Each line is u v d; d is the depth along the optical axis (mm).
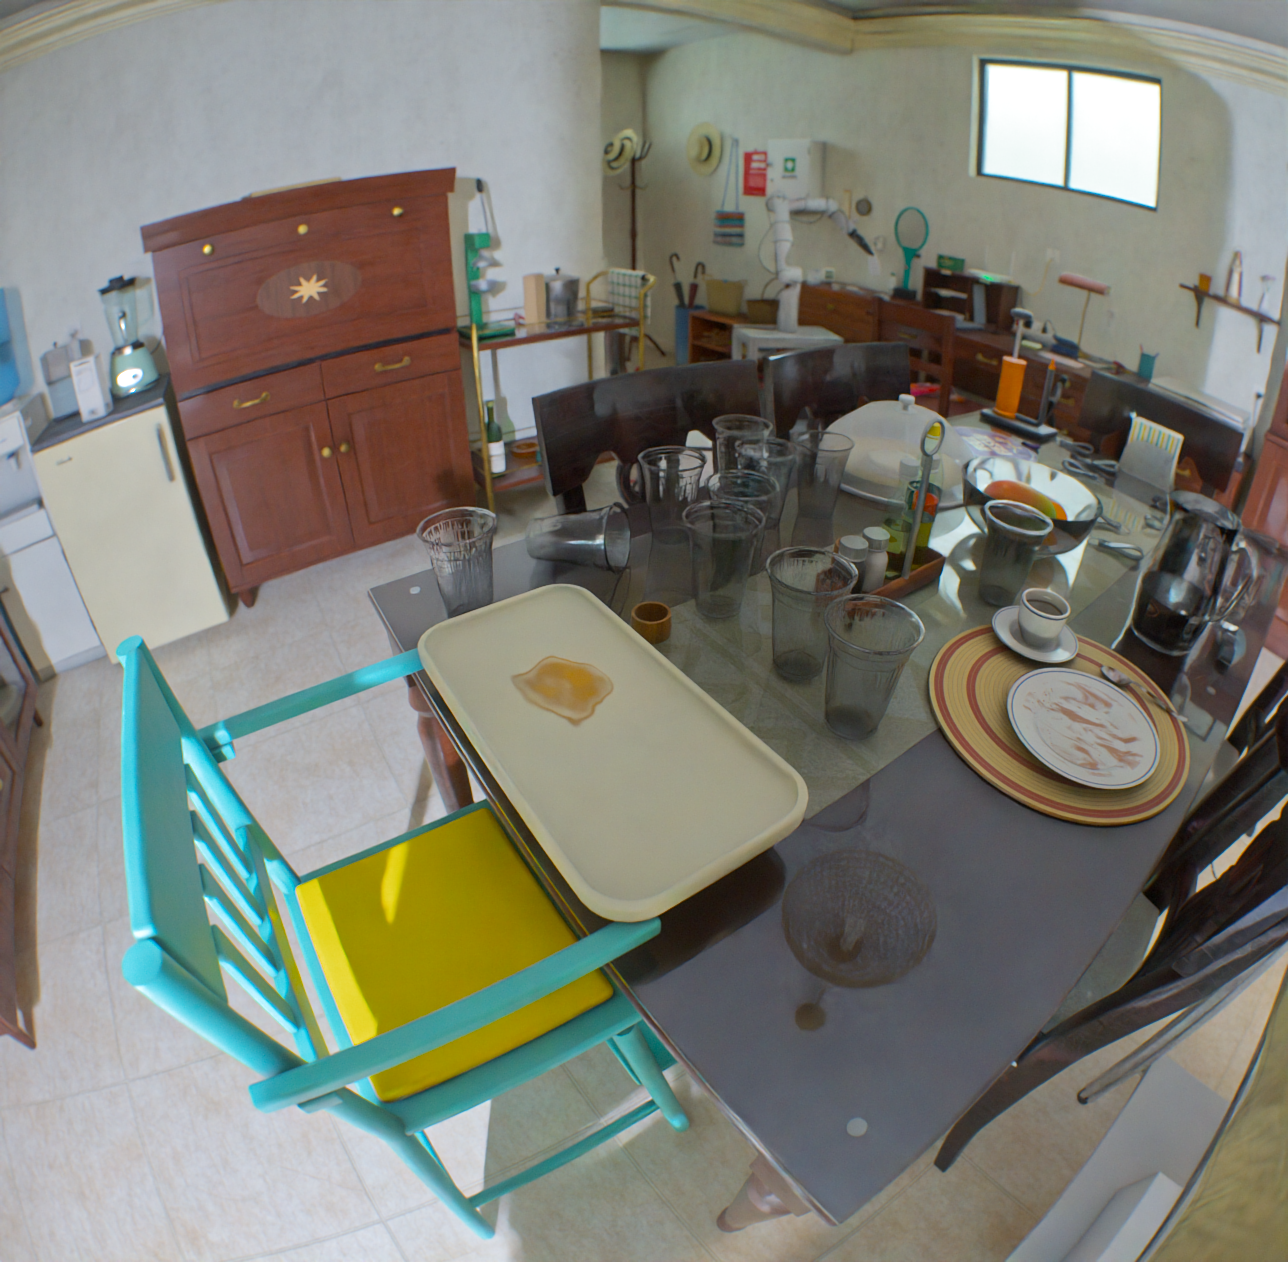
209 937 352
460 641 697
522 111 2204
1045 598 762
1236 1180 202
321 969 611
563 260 2657
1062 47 1872
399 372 2084
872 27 2504
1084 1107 824
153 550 1780
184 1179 680
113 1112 741
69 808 1361
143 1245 522
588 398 1102
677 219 4527
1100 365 2270
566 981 414
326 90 1755
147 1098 796
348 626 2094
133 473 1639
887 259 3269
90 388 1472
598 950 425
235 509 1960
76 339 1653
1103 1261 386
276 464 1980
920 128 2725
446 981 596
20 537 1564
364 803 1496
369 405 2078
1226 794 730
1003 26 1974
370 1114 426
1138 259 2137
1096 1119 795
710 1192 805
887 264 3283
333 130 1860
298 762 1593
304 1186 742
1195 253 1894
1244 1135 238
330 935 626
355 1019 548
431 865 716
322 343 1884
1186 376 2163
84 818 1344
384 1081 497
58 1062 781
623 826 504
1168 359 2209
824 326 3383
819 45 2704
